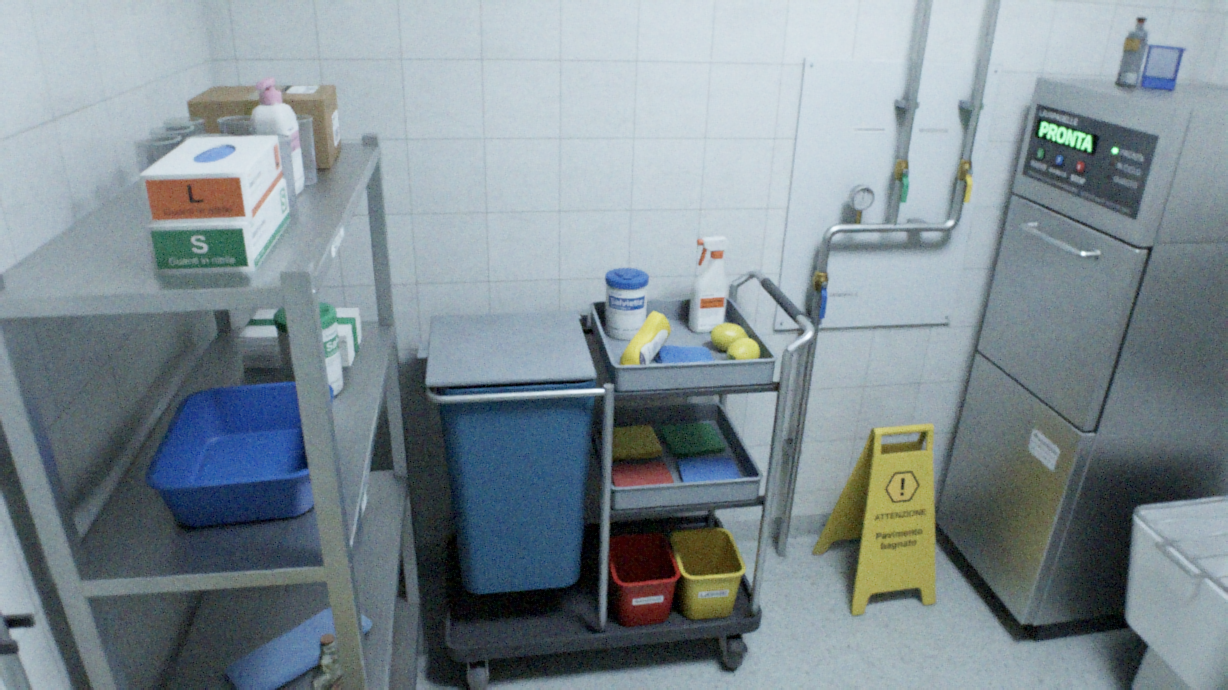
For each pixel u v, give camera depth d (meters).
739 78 2.200
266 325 1.721
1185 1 2.310
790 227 2.393
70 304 0.938
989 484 2.533
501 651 2.171
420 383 2.420
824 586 2.684
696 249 2.387
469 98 2.108
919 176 2.393
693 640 2.450
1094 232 2.043
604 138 2.209
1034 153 2.254
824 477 2.817
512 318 2.216
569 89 2.140
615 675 2.317
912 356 2.668
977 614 2.575
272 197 1.123
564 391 1.902
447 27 2.027
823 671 2.349
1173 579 1.934
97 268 1.015
